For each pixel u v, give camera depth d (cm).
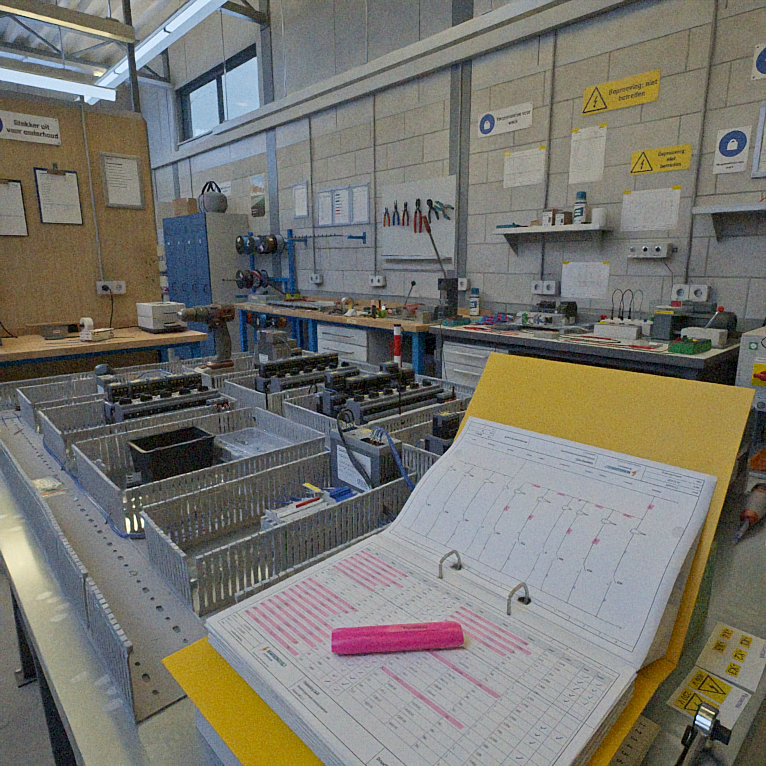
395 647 42.6
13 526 83.2
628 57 281.5
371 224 448.2
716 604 63.9
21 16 579.7
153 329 324.3
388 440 80.6
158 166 747.4
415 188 403.4
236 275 557.9
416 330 320.6
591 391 63.2
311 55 472.8
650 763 43.7
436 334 320.0
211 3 435.8
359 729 36.1
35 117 309.4
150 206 360.0
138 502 79.1
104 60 752.1
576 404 63.5
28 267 318.8
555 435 63.3
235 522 81.9
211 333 591.1
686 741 44.4
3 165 303.2
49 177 317.7
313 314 396.9
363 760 33.9
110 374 155.0
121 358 362.6
